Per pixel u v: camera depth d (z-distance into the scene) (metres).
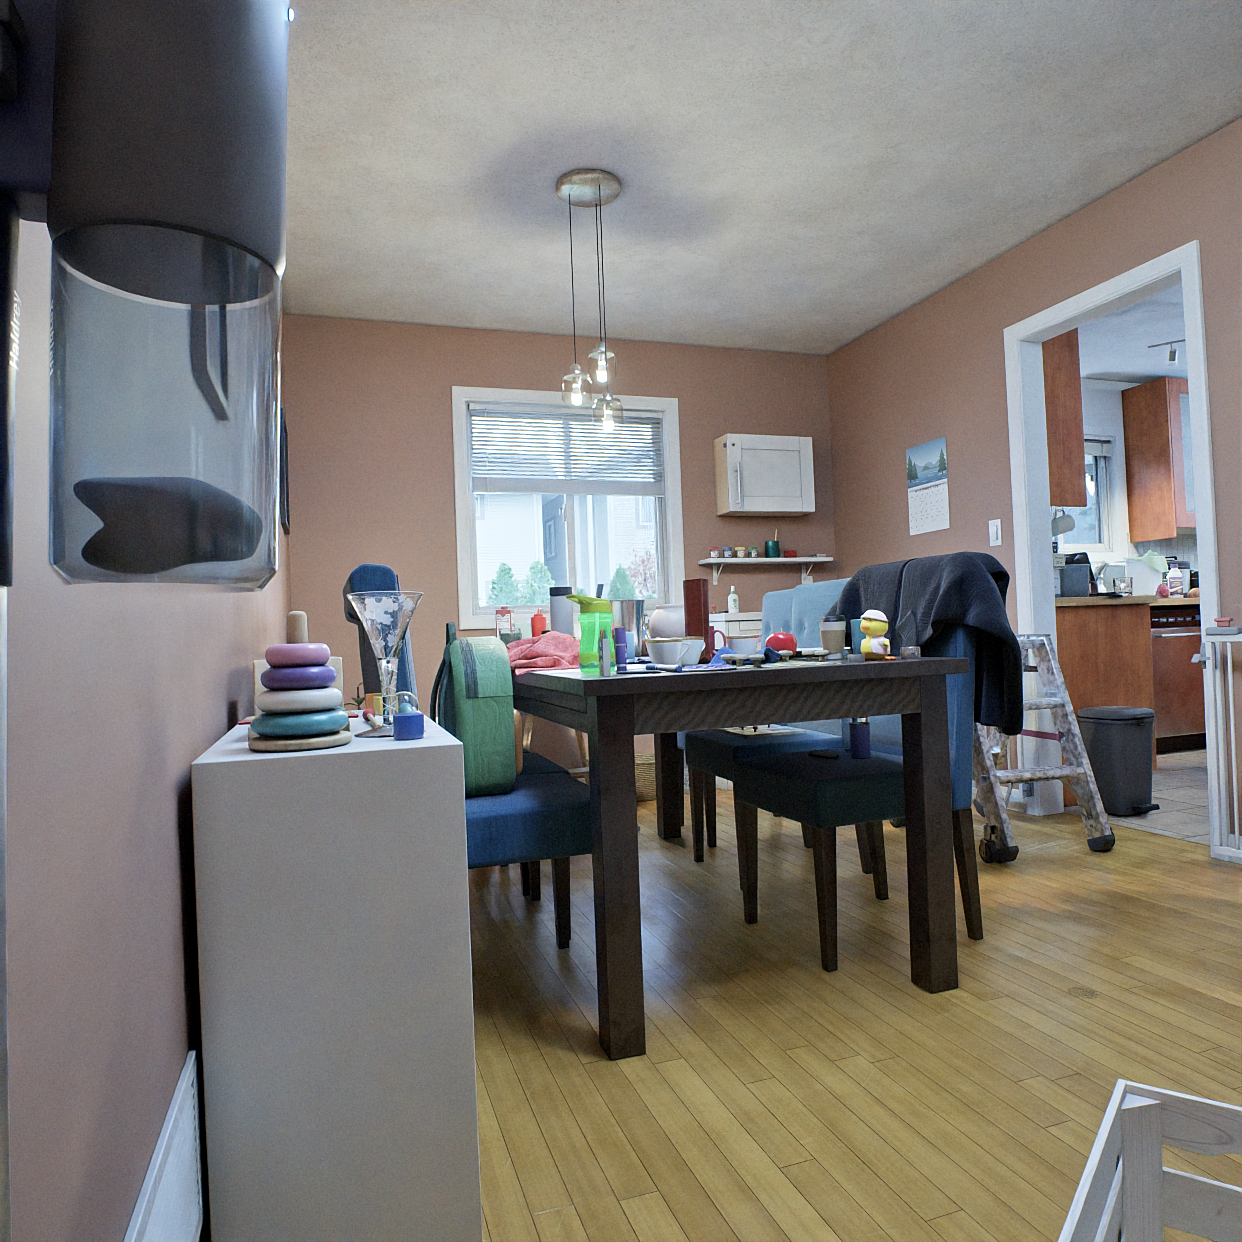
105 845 0.690
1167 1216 0.990
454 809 1.112
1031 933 2.275
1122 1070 1.561
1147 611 3.959
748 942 2.302
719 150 2.850
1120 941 2.188
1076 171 3.050
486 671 1.952
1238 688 2.814
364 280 3.771
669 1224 1.204
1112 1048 1.643
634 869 1.708
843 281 3.985
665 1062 1.671
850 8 2.200
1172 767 4.635
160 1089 0.851
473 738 1.925
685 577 4.757
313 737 1.107
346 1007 1.062
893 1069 1.607
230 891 1.023
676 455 4.743
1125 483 5.830
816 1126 1.432
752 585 4.888
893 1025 1.786
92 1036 0.630
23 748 0.514
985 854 2.943
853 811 2.105
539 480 4.512
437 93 2.489
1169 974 1.970
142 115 0.312
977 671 2.344
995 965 2.074
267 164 0.346
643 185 3.060
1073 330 3.911
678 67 2.416
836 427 5.021
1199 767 4.606
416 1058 1.087
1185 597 5.568
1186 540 5.992
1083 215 3.331
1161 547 5.911
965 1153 1.338
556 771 2.372
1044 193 3.205
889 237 3.541
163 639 0.962
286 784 1.047
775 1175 1.305
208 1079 1.009
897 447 4.489
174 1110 0.878
